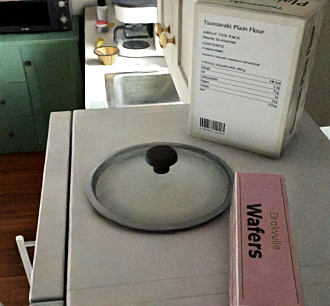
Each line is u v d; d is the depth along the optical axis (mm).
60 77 2784
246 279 335
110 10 2894
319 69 795
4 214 2615
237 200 407
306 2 507
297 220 483
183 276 422
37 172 2940
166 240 459
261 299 320
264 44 495
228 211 494
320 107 846
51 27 2665
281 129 545
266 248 360
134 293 406
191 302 398
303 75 536
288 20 468
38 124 2962
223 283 415
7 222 2561
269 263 347
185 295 404
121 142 606
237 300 321
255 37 495
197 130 607
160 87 2167
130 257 441
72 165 565
